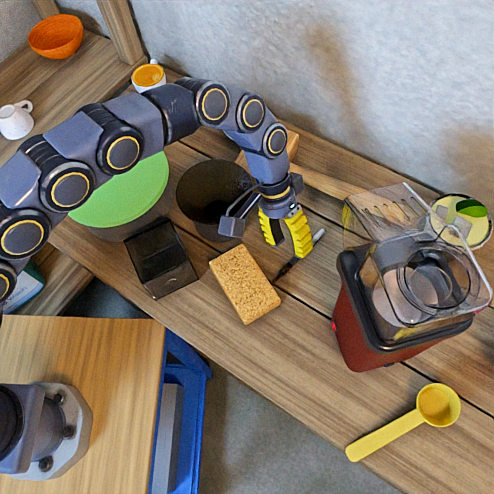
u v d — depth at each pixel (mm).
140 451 708
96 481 690
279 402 572
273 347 606
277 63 699
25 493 688
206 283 657
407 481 517
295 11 592
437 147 639
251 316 600
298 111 767
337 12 554
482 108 539
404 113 625
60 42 920
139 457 703
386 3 503
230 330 621
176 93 395
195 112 406
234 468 1267
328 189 684
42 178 331
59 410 695
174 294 653
